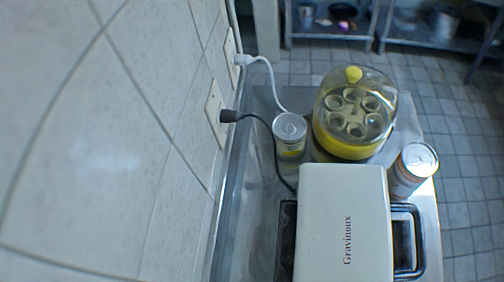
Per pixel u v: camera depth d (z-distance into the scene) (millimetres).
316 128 540
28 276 91
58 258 117
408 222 414
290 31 1813
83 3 132
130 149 203
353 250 347
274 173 547
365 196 391
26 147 102
